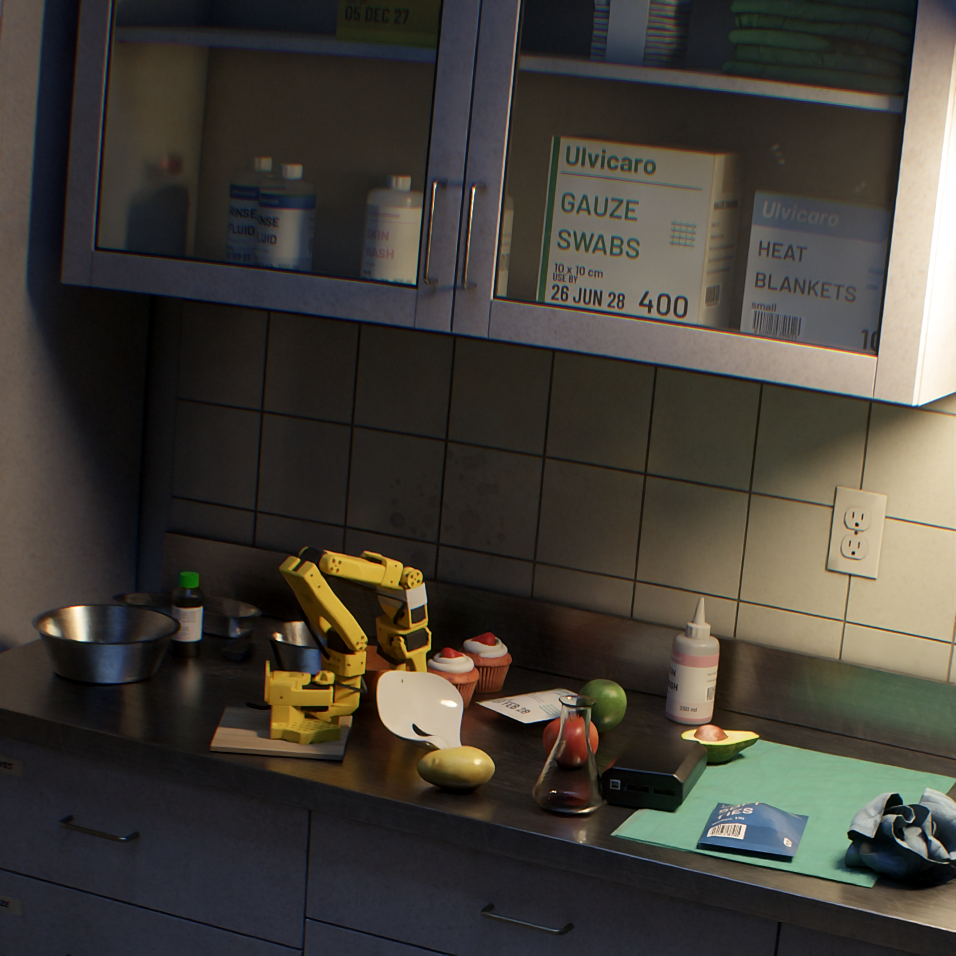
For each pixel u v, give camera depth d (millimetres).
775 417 3197
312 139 2988
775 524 3242
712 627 3321
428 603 3460
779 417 3195
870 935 2674
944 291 2805
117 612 3306
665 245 2854
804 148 2753
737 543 3271
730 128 2779
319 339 3421
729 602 3301
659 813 2896
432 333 3353
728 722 3282
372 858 2925
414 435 3411
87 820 3076
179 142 3062
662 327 2880
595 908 2827
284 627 3370
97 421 3460
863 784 3080
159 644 3187
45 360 3301
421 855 2897
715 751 3068
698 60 2768
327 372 3432
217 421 3525
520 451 3353
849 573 3219
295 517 3524
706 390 3222
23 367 3257
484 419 3359
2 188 3104
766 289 2823
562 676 3414
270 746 2972
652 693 3367
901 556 3187
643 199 2847
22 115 3099
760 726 3279
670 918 2793
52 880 3128
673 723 3253
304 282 3045
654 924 2803
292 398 3466
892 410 3132
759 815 2836
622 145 2836
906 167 2707
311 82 2965
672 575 3321
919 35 2652
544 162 2880
